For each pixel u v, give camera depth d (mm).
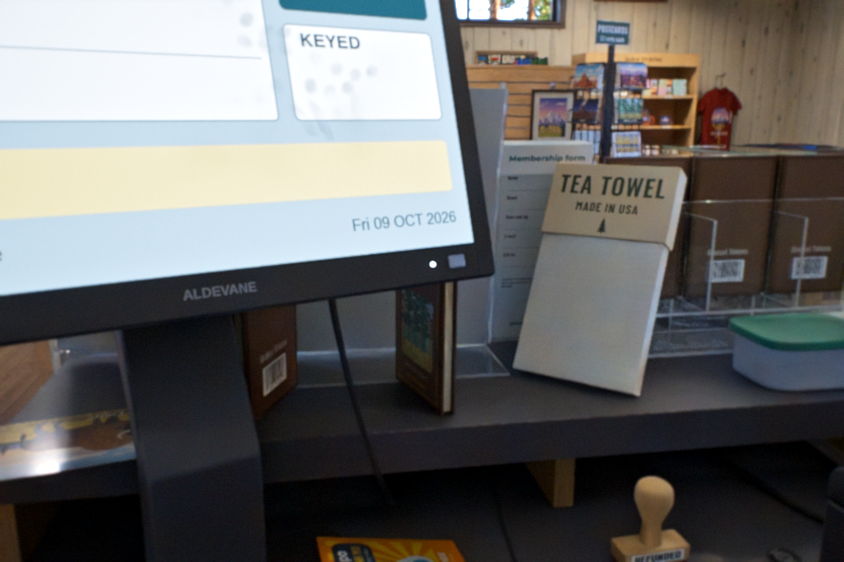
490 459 612
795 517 655
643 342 654
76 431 589
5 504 552
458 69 531
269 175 453
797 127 7719
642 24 7467
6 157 381
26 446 562
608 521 647
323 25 480
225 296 431
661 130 7736
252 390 591
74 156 397
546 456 621
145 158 416
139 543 614
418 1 520
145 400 510
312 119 471
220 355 544
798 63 7672
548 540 618
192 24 436
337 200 475
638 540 589
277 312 622
